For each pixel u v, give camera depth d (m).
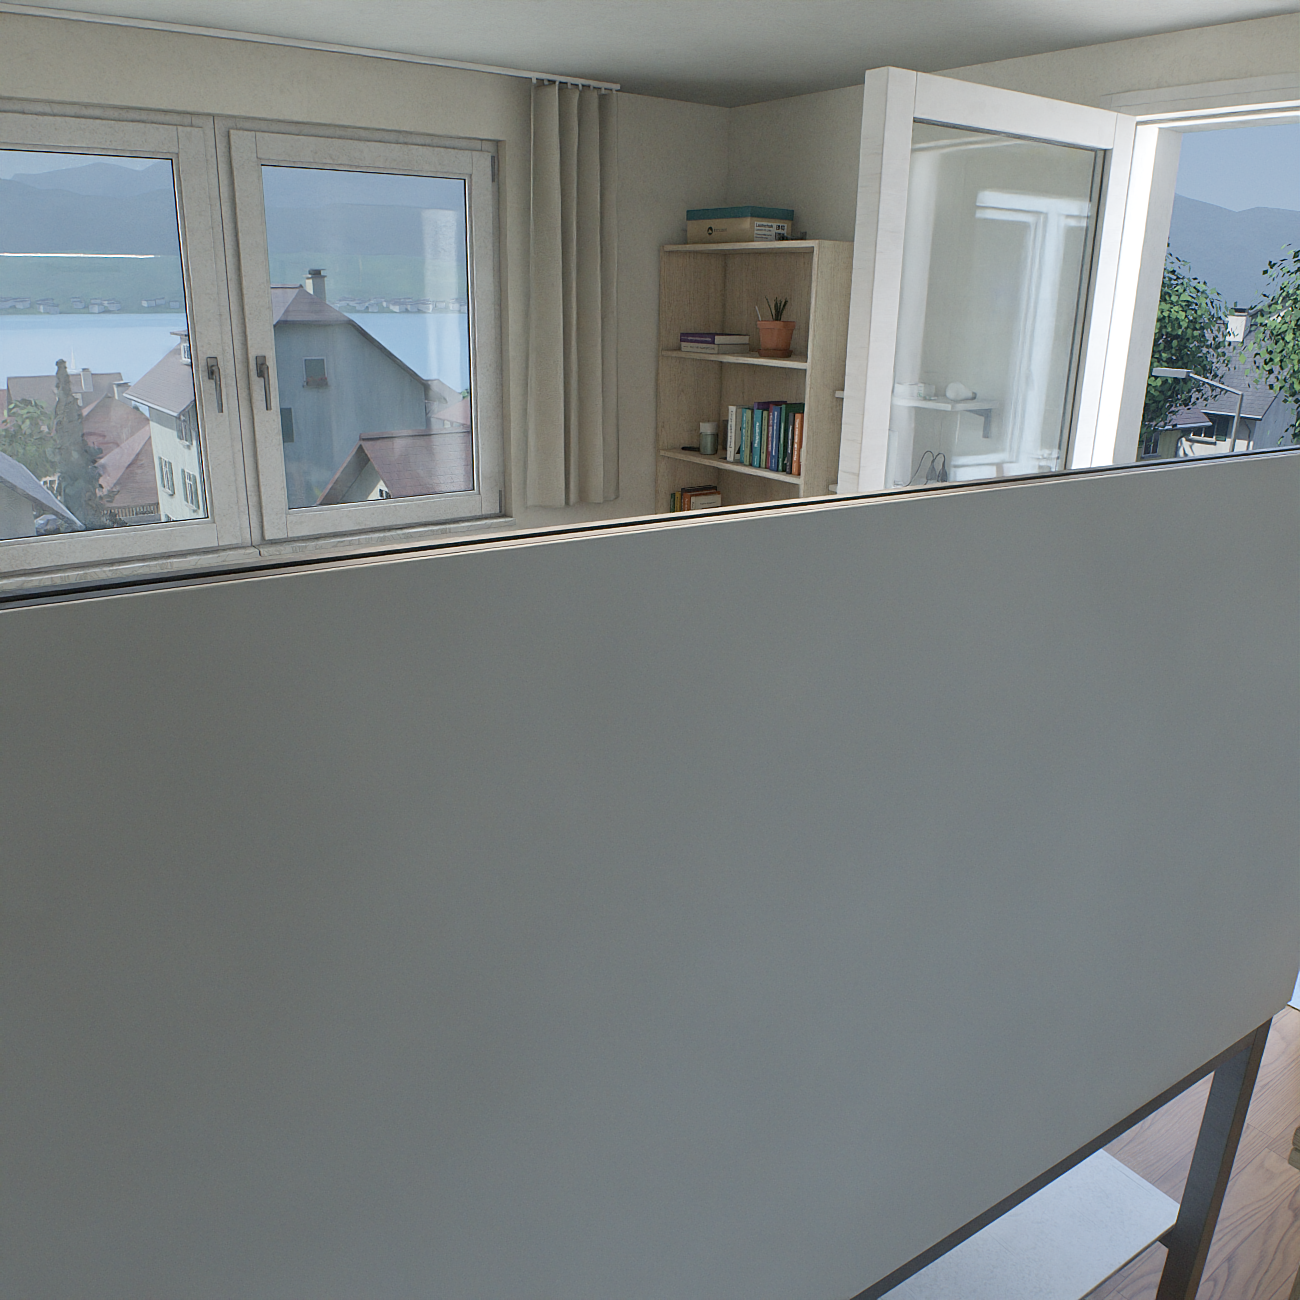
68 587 0.557
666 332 3.907
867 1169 1.080
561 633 0.695
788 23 2.617
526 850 0.728
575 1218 0.858
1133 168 2.769
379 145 3.188
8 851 0.543
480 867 0.710
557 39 2.834
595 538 0.689
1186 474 1.049
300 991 0.661
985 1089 1.168
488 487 3.723
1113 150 2.620
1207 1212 1.745
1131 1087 1.383
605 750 0.741
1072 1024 1.239
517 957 0.749
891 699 0.894
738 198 3.898
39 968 0.568
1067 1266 1.722
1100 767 1.111
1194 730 1.204
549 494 3.691
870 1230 1.119
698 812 0.807
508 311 3.558
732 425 3.720
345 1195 0.724
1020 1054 1.189
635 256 3.787
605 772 0.747
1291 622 1.266
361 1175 0.727
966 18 2.516
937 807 0.971
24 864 0.549
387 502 3.530
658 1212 0.915
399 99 3.158
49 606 0.524
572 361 3.589
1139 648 1.089
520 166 3.441
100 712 0.550
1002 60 2.945
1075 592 0.998
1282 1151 2.269
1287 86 2.367
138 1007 0.605
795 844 0.878
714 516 0.762
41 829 0.549
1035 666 0.995
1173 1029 1.406
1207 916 1.364
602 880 0.773
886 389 2.403
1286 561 1.217
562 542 0.677
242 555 3.224
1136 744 1.139
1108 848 1.168
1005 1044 1.164
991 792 1.013
